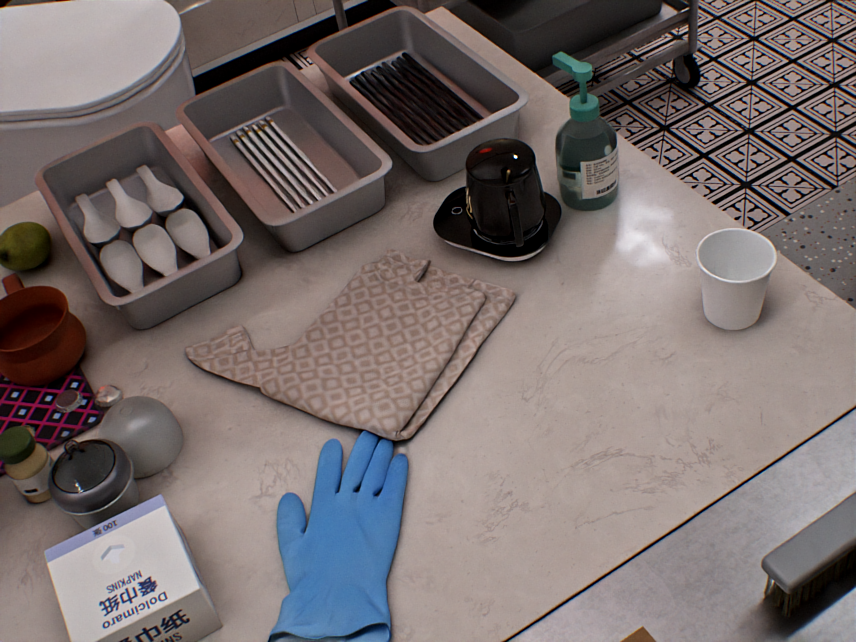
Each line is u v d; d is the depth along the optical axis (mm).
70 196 1427
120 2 2538
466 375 1139
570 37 2676
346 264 1283
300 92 1463
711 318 1135
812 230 2489
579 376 1117
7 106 2289
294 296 1257
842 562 911
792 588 861
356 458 1069
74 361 1203
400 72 1536
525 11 2888
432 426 1098
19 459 1052
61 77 2339
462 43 1458
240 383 1175
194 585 925
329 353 1170
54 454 1141
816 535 886
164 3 2503
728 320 1120
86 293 1312
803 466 1005
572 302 1190
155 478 1101
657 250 1228
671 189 1296
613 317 1166
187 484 1090
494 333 1174
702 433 1046
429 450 1078
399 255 1269
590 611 934
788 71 2920
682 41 2872
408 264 1260
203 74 3200
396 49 1573
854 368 1074
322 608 958
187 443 1127
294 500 1045
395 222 1323
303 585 979
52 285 1331
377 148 1322
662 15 2792
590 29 2697
